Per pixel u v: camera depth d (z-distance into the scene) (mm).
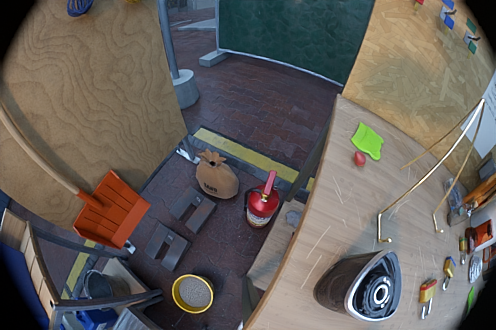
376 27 198
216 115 1597
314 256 173
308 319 125
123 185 653
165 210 1039
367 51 254
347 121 320
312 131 1539
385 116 339
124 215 685
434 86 187
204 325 620
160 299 649
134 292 572
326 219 201
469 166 185
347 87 352
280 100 1794
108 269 609
